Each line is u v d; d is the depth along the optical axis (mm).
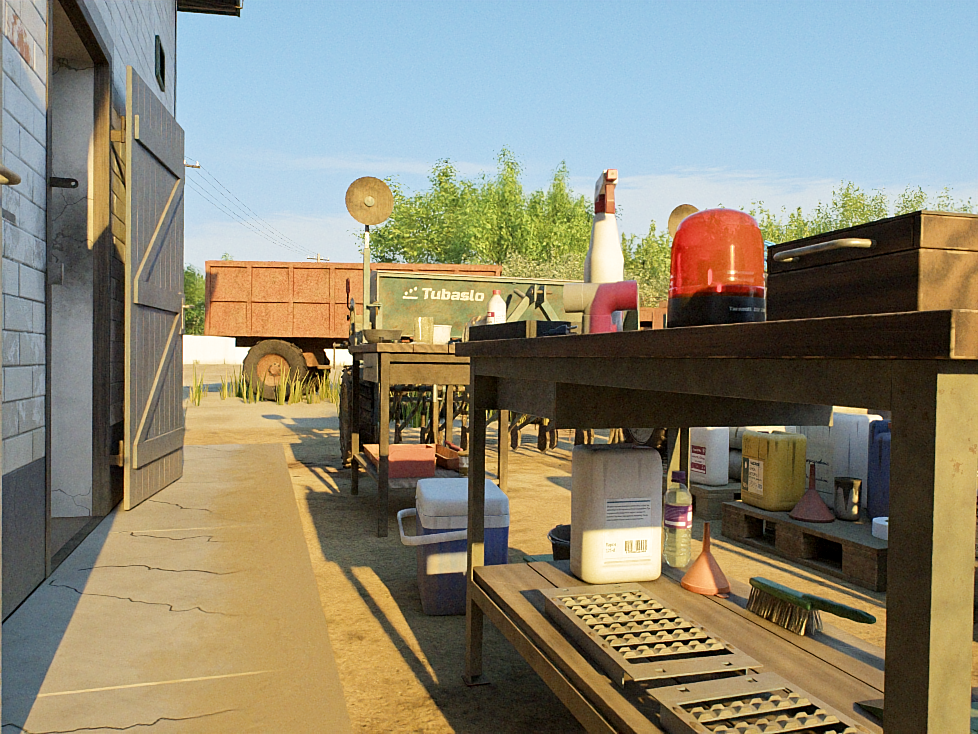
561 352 1100
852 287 653
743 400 1310
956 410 526
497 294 3177
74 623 2008
